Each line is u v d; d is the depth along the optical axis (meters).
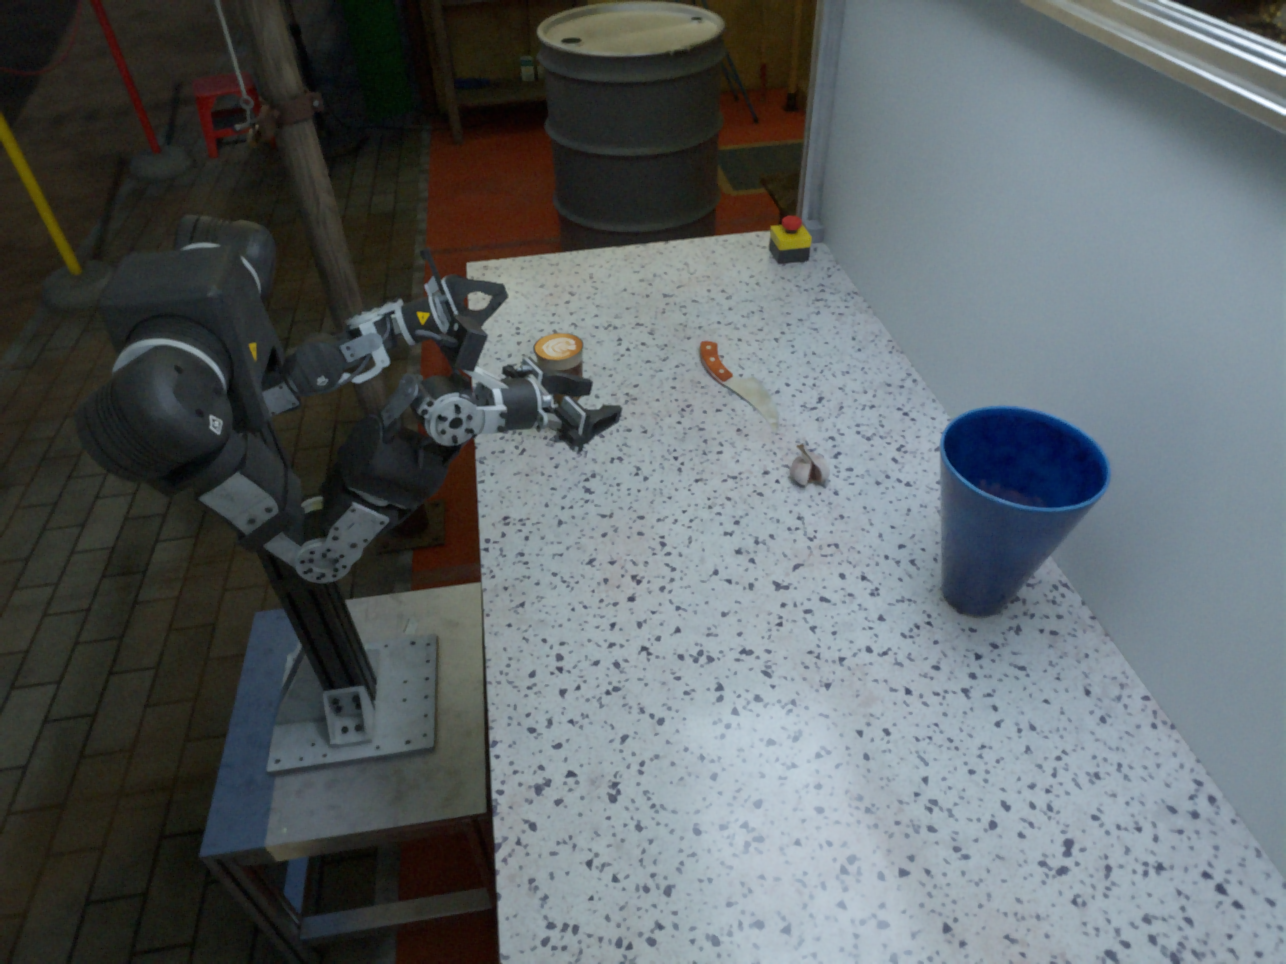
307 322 3.145
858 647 1.046
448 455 0.905
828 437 1.346
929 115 1.308
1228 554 0.844
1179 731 0.947
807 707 0.985
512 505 1.250
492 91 4.411
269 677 1.412
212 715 1.909
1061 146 1.010
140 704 1.935
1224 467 0.834
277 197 3.981
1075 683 0.999
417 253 3.524
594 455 1.329
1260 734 0.834
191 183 4.133
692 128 2.847
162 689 1.964
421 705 1.353
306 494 2.446
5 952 1.547
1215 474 0.846
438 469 0.901
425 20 4.395
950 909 0.816
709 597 1.111
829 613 1.086
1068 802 0.892
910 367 1.481
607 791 0.916
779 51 4.791
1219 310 0.813
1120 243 0.934
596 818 0.894
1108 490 1.012
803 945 0.796
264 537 0.871
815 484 1.266
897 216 1.464
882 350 1.522
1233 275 0.792
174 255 0.875
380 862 1.652
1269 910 0.807
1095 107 0.944
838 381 1.456
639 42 2.779
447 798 1.246
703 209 3.084
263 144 4.489
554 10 4.465
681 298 1.674
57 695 1.959
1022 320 1.139
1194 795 0.894
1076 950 0.786
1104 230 0.957
